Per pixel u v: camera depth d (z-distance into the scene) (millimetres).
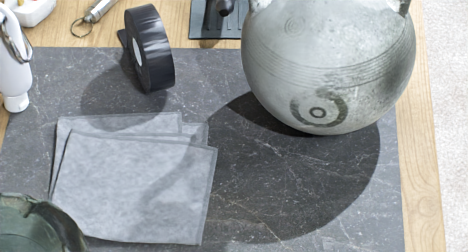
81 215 1006
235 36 1174
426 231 994
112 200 1017
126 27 1123
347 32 960
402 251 979
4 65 1062
